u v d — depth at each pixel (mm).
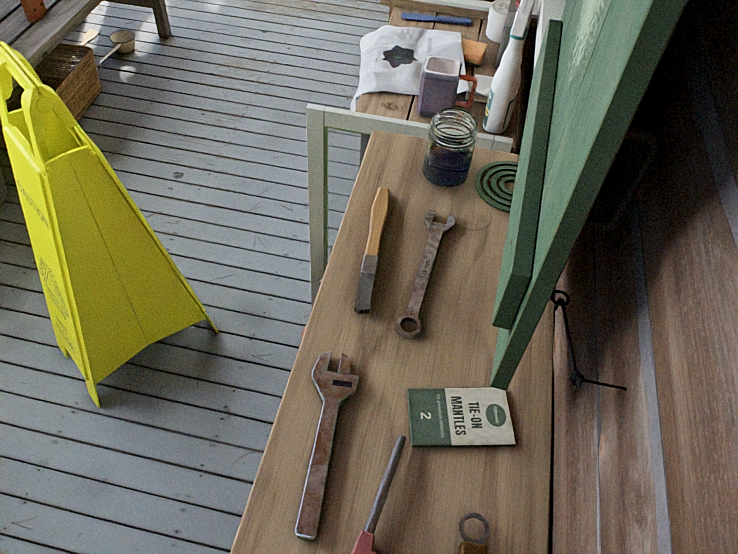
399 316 762
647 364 457
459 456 650
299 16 3142
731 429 313
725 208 383
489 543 595
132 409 1725
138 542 1502
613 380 506
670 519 367
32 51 2022
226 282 2027
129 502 1561
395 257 823
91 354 1584
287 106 2652
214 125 2548
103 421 1697
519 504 621
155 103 2622
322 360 703
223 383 1791
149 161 2386
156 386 1774
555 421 667
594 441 554
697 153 436
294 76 2799
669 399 395
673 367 392
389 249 832
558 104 610
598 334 586
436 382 706
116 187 1324
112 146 2432
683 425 362
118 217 1382
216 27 3038
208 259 2085
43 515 1530
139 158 2399
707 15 457
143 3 2839
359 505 613
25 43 2051
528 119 716
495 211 888
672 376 392
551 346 744
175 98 2652
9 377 1769
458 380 709
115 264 1472
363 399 687
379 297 779
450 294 788
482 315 769
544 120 639
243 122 2568
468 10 1646
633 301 515
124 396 1750
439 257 827
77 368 1798
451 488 628
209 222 2195
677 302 405
